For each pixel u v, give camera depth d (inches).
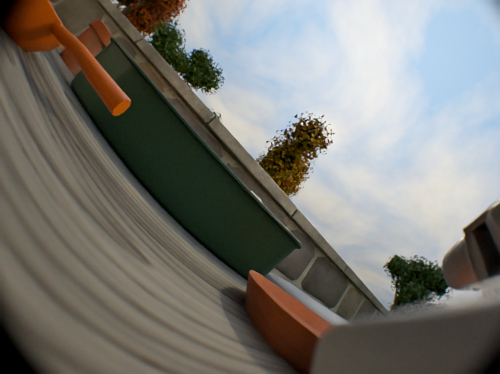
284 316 2.62
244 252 8.11
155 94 6.93
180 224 7.34
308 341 2.18
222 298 3.42
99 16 19.98
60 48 9.51
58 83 3.81
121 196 3.47
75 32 17.93
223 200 7.89
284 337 2.47
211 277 4.29
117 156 6.26
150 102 6.85
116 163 5.27
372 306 42.56
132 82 6.52
